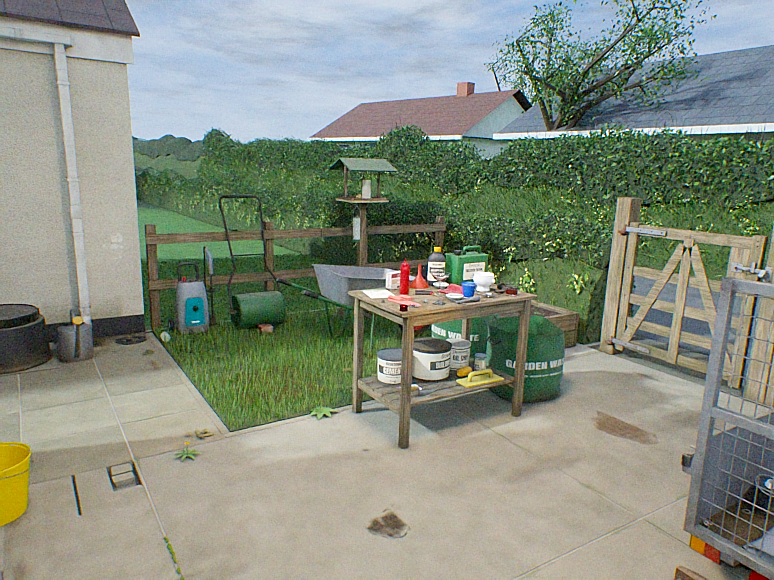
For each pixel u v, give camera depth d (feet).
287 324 17.403
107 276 15.563
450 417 11.399
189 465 9.363
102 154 14.928
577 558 7.443
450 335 13.943
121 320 15.964
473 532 7.876
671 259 13.826
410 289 11.277
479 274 11.519
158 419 10.962
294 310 19.497
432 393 10.666
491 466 9.601
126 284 15.857
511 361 12.029
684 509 8.611
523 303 11.021
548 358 12.026
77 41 14.121
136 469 9.217
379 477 9.156
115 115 14.912
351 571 7.063
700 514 6.059
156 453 9.717
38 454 9.614
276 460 9.581
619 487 9.122
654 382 13.672
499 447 10.255
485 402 12.178
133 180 15.432
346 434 10.556
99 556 7.236
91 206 15.030
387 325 17.677
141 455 9.643
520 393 11.436
